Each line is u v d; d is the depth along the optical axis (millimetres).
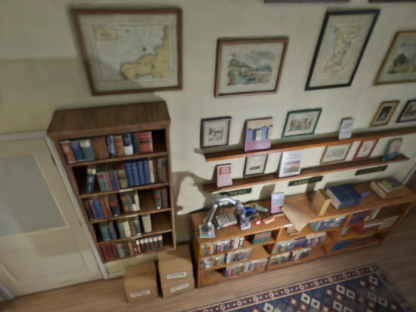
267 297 2960
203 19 1590
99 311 2805
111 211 2073
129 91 1736
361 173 2993
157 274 3138
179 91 1843
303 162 2641
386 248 3496
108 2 1423
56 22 1423
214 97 1939
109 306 2847
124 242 2364
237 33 1690
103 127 1571
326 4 1712
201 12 1563
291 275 3172
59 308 2817
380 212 3084
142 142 1740
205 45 1688
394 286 3095
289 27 1747
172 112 1932
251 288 3039
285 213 2638
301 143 2408
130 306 2853
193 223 2587
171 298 2929
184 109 1941
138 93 1780
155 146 1866
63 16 1414
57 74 1585
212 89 1894
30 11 1367
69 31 1463
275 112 2162
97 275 3014
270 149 2324
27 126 1739
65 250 2615
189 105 1930
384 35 1959
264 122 2168
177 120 1985
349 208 2790
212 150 2253
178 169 2295
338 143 2442
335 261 3331
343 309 2882
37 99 1647
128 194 2060
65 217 2332
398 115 2547
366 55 2030
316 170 2695
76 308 2822
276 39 1756
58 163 1954
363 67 2094
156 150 1830
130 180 1925
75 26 1437
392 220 3210
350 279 3148
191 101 1914
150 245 2486
